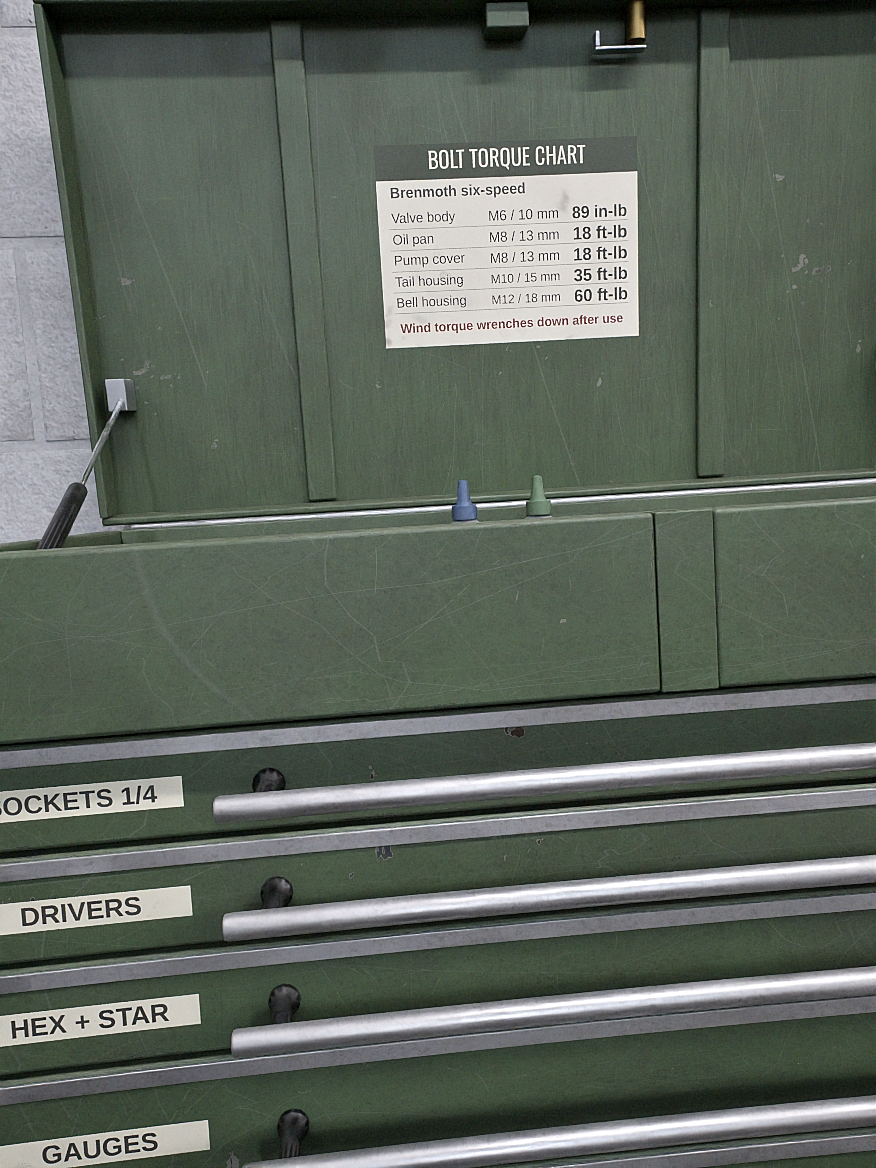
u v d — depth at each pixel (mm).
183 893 485
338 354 938
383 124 904
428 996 500
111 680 456
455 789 449
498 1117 509
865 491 950
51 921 481
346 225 918
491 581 467
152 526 909
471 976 501
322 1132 502
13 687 453
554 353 956
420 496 964
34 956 482
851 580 481
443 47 897
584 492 948
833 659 484
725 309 955
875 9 924
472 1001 502
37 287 961
